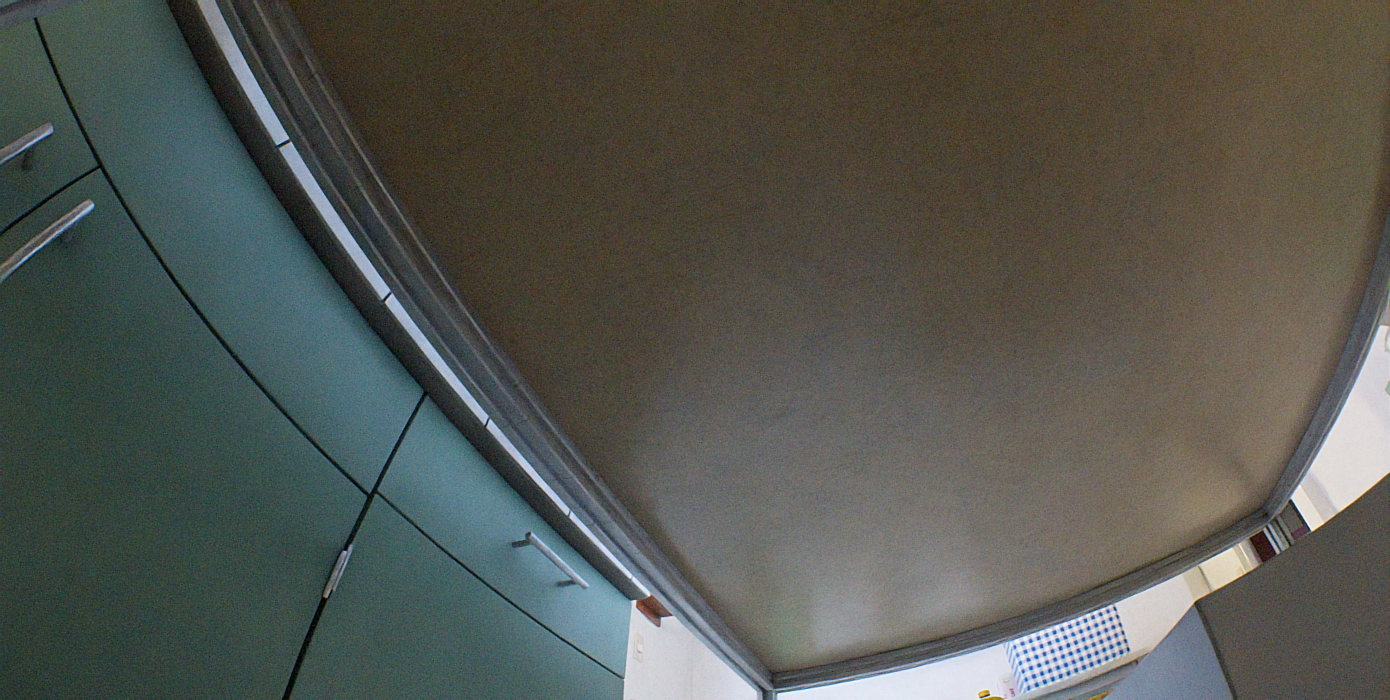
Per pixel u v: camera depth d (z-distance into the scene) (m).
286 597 0.330
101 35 0.213
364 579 0.415
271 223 0.414
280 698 0.283
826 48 0.282
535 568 0.673
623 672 0.777
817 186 0.338
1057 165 0.316
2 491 0.129
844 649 0.822
